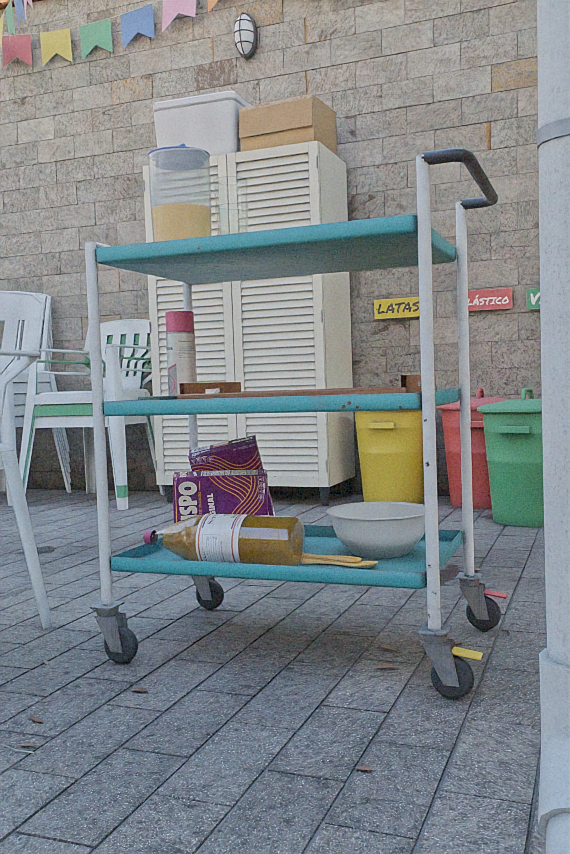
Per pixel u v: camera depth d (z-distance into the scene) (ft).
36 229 14.969
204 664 5.332
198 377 12.391
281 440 11.983
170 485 12.809
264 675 5.090
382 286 12.738
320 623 6.135
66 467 14.445
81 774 3.882
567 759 2.807
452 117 12.209
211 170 12.110
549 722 2.928
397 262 5.669
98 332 5.303
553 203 2.809
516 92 11.868
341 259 5.437
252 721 4.404
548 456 2.895
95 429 5.326
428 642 4.588
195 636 5.929
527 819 3.359
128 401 5.234
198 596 6.612
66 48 14.364
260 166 11.813
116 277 14.440
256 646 5.657
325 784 3.698
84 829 3.396
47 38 14.478
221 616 6.421
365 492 11.928
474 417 11.061
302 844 3.229
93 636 6.023
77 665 5.403
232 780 3.761
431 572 4.587
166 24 13.561
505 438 9.765
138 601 6.967
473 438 11.106
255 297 11.983
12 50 14.738
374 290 12.785
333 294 12.059
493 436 9.918
